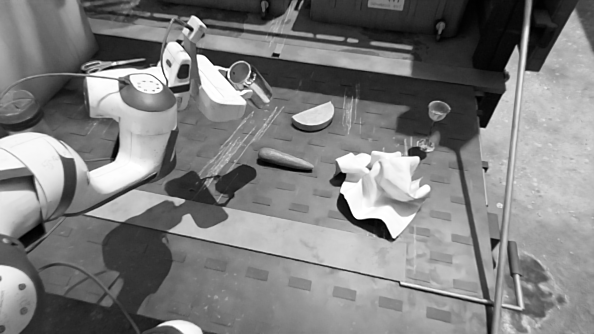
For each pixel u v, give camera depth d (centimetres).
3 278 36.9
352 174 108.9
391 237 98.0
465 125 124.2
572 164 212.7
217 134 121.5
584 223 188.6
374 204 103.6
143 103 65.4
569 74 264.2
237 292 91.0
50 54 128.5
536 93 251.4
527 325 157.7
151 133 67.9
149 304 91.0
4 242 40.9
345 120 125.7
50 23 126.4
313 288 90.3
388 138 120.4
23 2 115.8
